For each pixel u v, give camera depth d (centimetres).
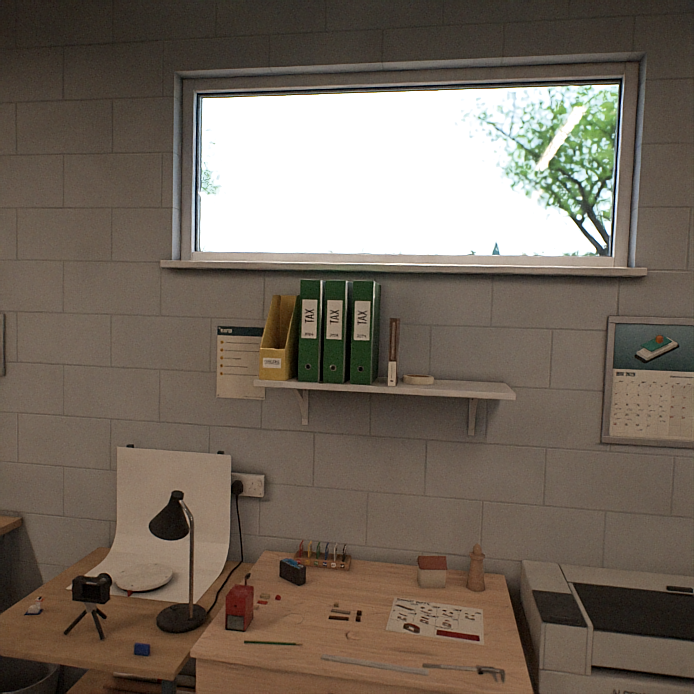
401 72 222.9
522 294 212.6
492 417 216.8
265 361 201.4
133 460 235.1
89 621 185.7
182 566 225.2
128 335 240.0
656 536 209.3
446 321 217.8
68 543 250.1
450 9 211.4
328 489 229.1
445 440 220.3
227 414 234.6
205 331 234.2
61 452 248.3
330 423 227.5
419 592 199.5
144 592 204.9
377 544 227.0
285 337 225.2
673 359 204.6
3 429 252.4
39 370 247.9
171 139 232.2
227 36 226.0
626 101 210.0
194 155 240.4
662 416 206.3
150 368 239.2
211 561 226.6
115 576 216.6
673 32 199.4
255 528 235.2
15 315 248.4
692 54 198.8
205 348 234.6
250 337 230.8
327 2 218.8
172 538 185.8
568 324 210.4
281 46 222.6
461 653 164.2
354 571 214.1
